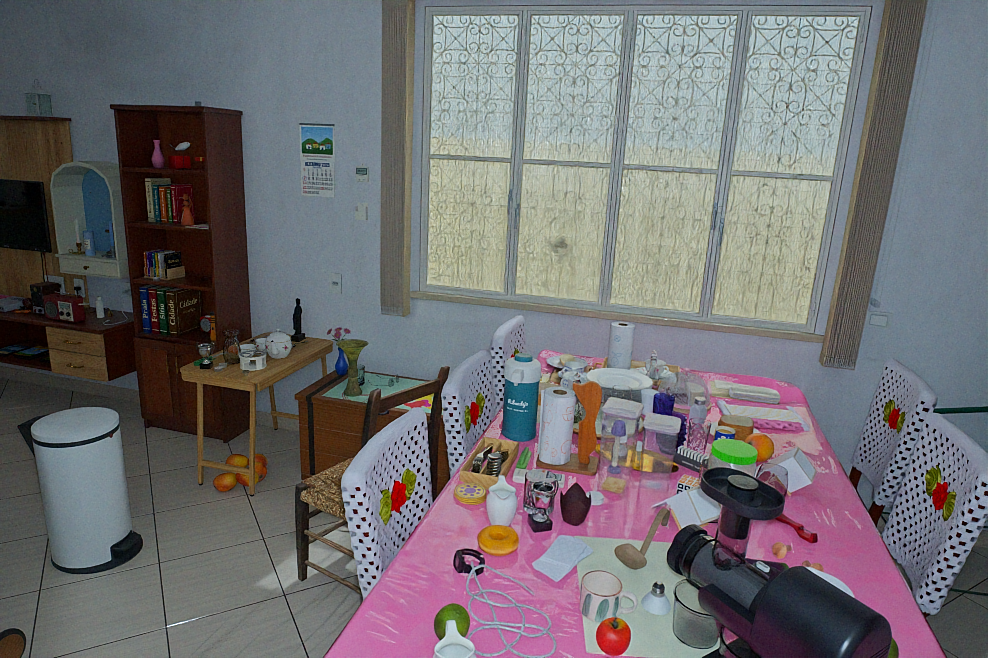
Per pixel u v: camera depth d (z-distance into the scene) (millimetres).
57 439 2376
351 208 3467
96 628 2241
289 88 3394
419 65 3181
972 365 2847
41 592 2401
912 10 2490
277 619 2342
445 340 3510
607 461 2024
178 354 3609
